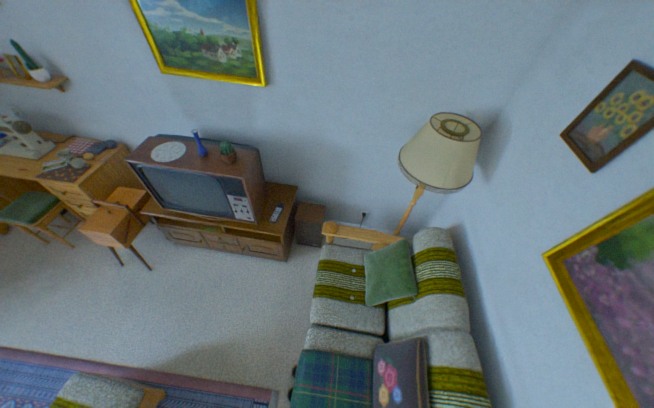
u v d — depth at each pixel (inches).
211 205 65.72
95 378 50.89
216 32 48.97
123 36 53.50
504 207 47.88
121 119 72.13
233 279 82.07
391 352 49.57
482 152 58.36
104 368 64.36
